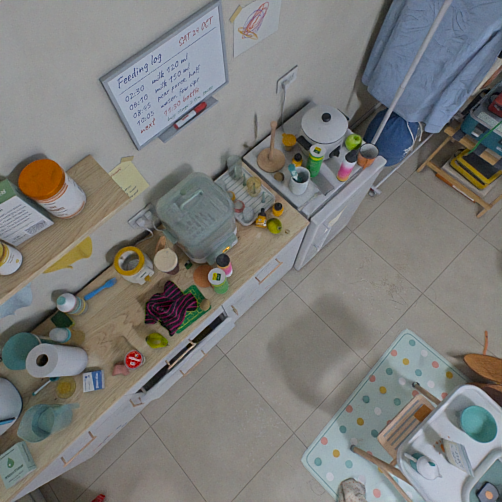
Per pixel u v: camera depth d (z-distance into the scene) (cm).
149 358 143.0
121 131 106.4
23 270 92.2
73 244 94.9
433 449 136.3
